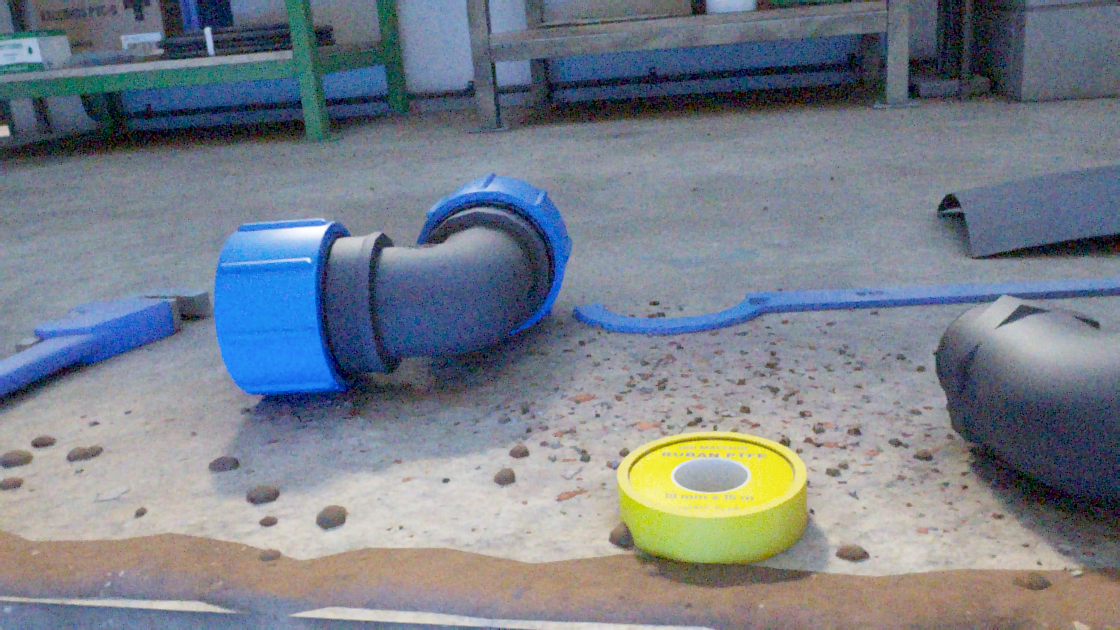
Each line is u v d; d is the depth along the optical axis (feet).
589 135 6.090
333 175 5.318
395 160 5.709
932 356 2.005
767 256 2.888
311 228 1.976
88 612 1.382
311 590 1.328
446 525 1.496
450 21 8.536
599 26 6.385
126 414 2.070
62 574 1.427
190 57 7.207
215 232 3.992
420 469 1.693
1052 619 1.138
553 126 6.755
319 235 1.944
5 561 1.476
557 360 2.170
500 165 5.155
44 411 2.129
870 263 2.721
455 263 1.946
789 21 6.140
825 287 2.536
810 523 1.413
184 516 1.597
